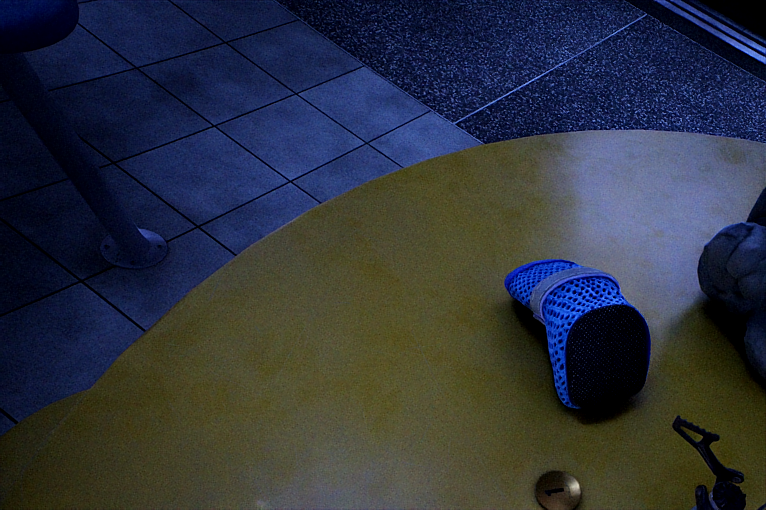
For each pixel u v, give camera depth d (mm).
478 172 365
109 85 1447
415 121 1632
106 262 1191
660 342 320
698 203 393
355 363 275
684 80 2042
